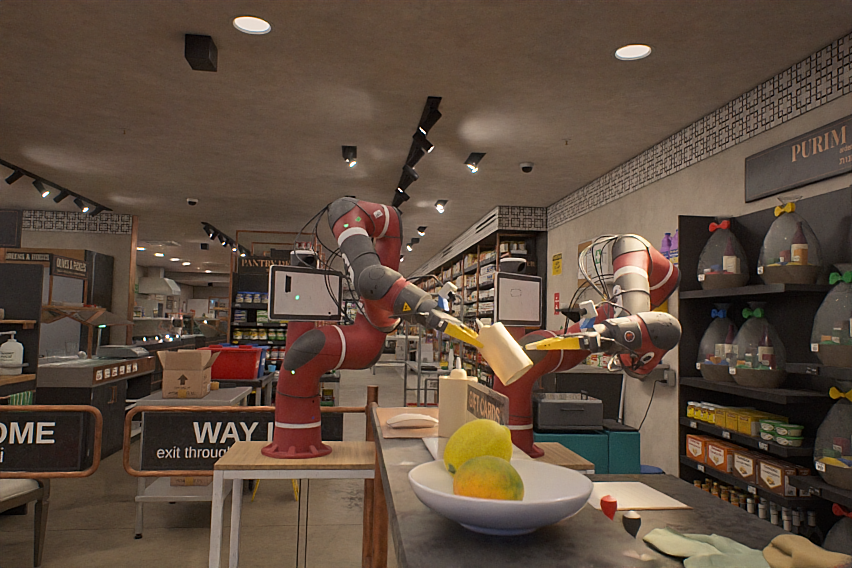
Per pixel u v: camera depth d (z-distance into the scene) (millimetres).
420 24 3198
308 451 1891
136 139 5429
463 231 10355
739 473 3358
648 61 3585
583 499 678
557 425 4129
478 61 3628
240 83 4064
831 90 3318
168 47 3558
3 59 3812
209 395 4081
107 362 5882
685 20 3106
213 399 3887
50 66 3891
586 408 4150
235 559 2050
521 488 716
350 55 3590
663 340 1438
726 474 3438
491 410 1021
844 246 3135
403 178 6610
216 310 18828
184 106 4541
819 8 2981
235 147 5589
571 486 771
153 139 5413
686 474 3916
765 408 3680
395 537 708
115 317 6228
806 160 3464
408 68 3751
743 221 3935
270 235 11451
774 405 3604
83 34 3433
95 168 6553
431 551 640
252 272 8324
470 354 10620
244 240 12291
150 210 9065
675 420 4783
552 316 7767
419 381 5795
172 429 2624
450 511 665
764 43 3343
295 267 1932
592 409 4154
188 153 5841
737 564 1063
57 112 4770
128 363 6111
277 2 3018
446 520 740
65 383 5282
